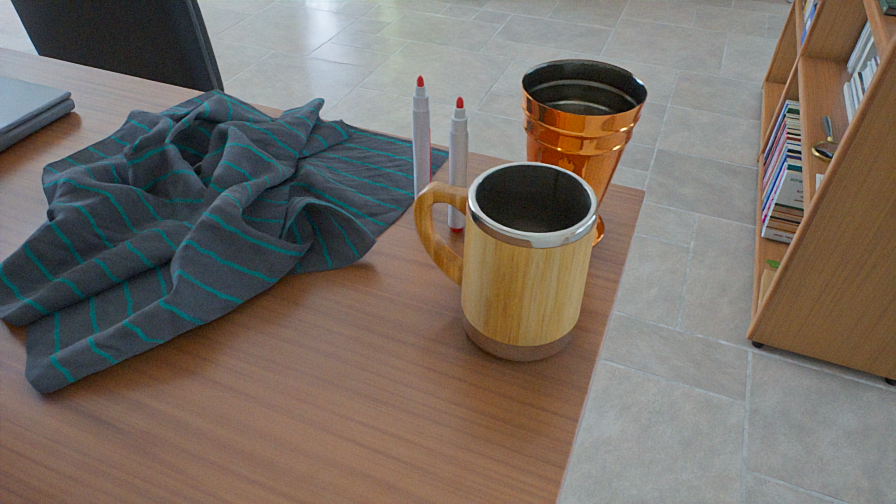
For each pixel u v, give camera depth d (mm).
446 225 528
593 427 1290
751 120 2260
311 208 507
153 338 407
